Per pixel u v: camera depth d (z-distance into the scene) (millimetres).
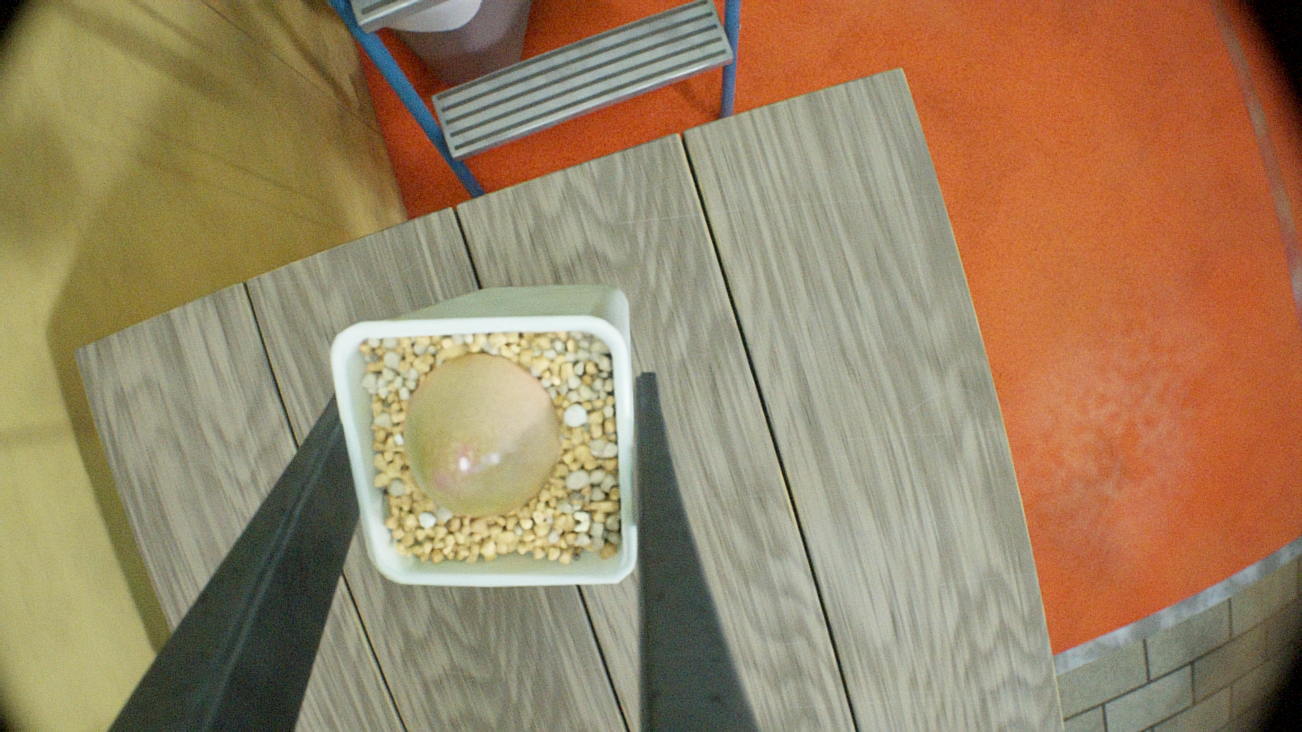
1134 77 1024
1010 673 300
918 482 293
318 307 290
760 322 288
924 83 1031
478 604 299
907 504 294
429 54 907
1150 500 1080
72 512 300
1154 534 1085
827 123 281
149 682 83
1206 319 1054
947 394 290
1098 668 1103
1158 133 1031
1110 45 1020
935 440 291
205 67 547
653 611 91
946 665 300
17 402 283
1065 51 1023
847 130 282
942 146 1039
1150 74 1023
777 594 297
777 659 300
